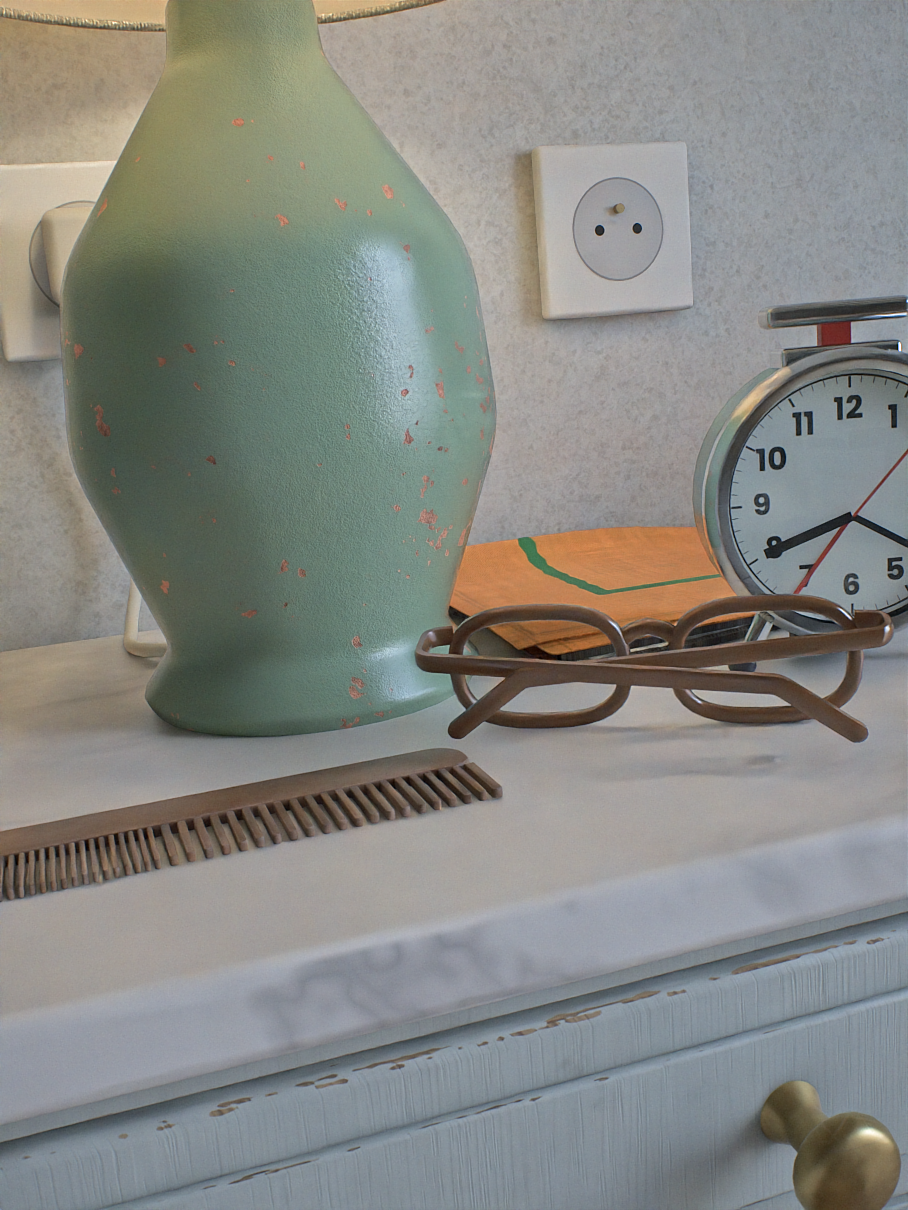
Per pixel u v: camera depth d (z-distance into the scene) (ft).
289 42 1.222
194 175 1.148
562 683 1.089
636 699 1.273
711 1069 0.941
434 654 1.122
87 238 1.203
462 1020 0.883
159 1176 0.823
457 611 1.705
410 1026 0.870
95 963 0.794
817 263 2.138
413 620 1.306
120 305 1.149
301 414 1.135
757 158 2.066
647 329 2.059
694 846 0.897
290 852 0.949
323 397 1.137
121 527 1.246
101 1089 0.752
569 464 2.059
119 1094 0.760
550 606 1.143
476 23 1.878
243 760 1.184
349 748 1.193
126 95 1.742
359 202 1.164
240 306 1.117
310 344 1.129
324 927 0.818
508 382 1.999
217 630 1.255
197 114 1.177
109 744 1.274
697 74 2.005
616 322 2.039
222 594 1.224
